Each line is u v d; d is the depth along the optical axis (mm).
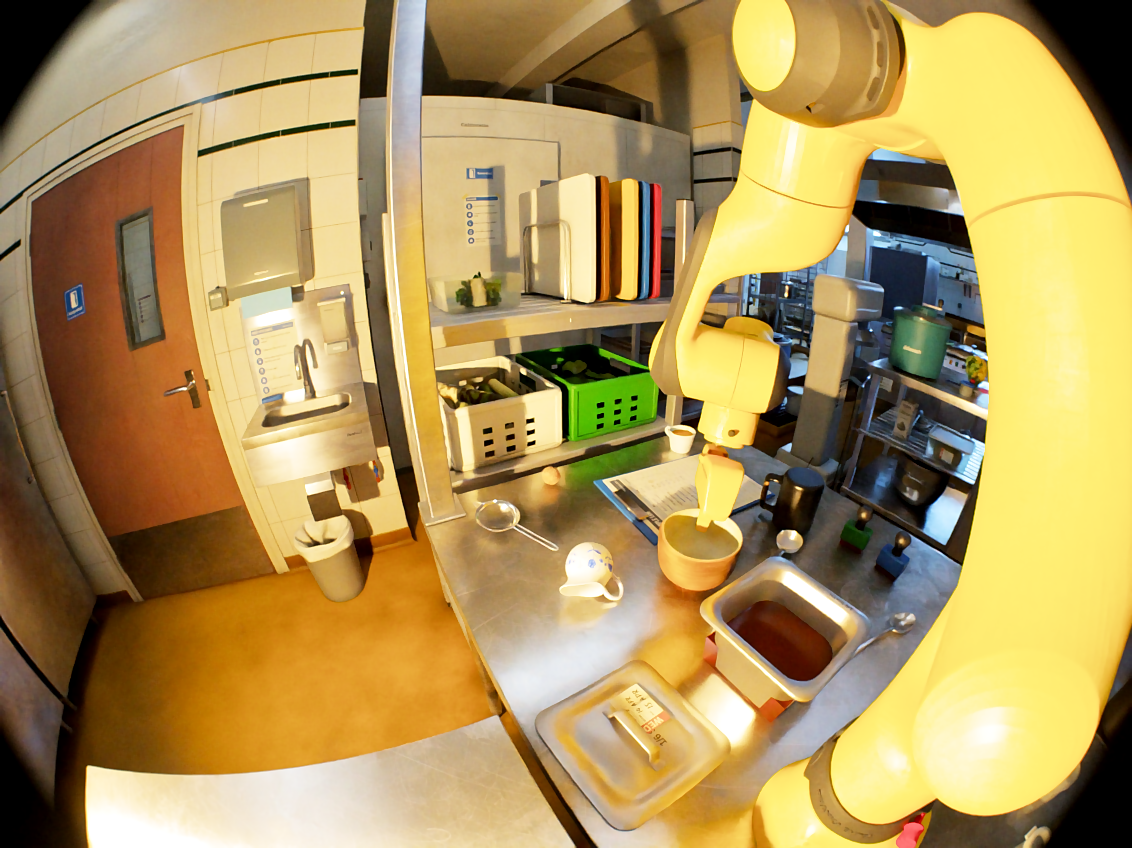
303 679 1140
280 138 1017
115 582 1119
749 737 342
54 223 523
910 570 527
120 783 119
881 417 1896
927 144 133
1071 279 51
